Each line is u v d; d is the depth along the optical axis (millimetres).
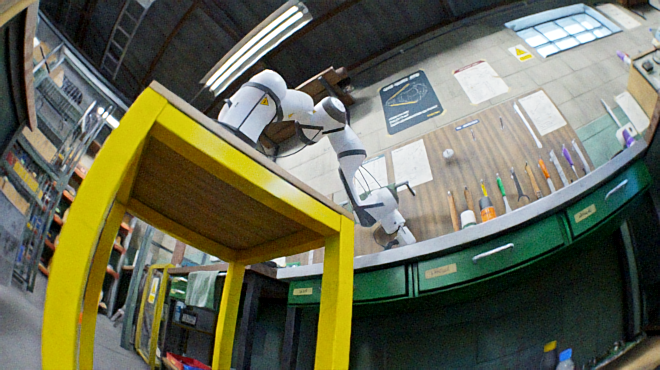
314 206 407
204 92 3192
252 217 493
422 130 1443
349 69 2577
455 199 1060
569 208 377
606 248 371
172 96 274
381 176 1439
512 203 843
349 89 1946
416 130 1475
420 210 1158
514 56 1183
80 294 116
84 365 178
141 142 236
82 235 137
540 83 961
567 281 485
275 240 564
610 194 250
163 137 271
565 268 522
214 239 628
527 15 1203
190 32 2534
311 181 1857
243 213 484
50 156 1084
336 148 966
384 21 2201
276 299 1349
